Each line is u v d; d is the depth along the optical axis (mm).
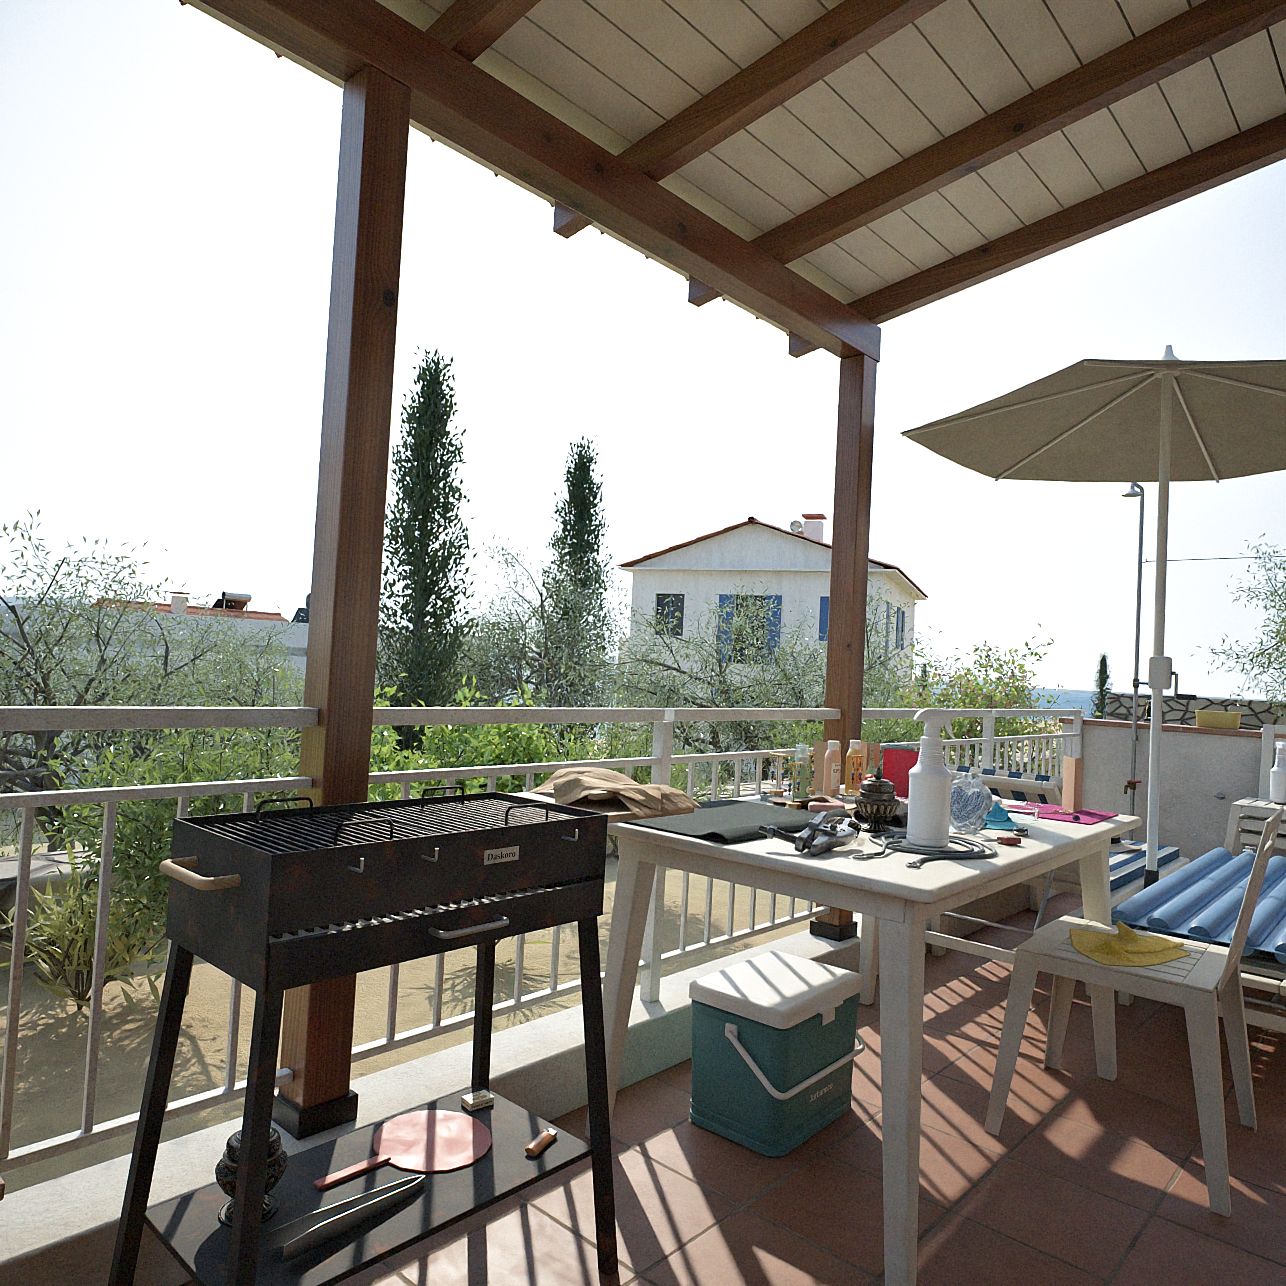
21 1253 1362
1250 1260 1744
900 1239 1578
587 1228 1737
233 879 1232
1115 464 4364
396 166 1850
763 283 2803
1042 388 3370
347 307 1799
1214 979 2036
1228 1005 2306
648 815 1727
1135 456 4283
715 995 2128
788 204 2758
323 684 1773
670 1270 1629
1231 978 2299
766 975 2248
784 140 2472
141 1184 1369
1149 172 2725
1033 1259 1713
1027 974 2194
